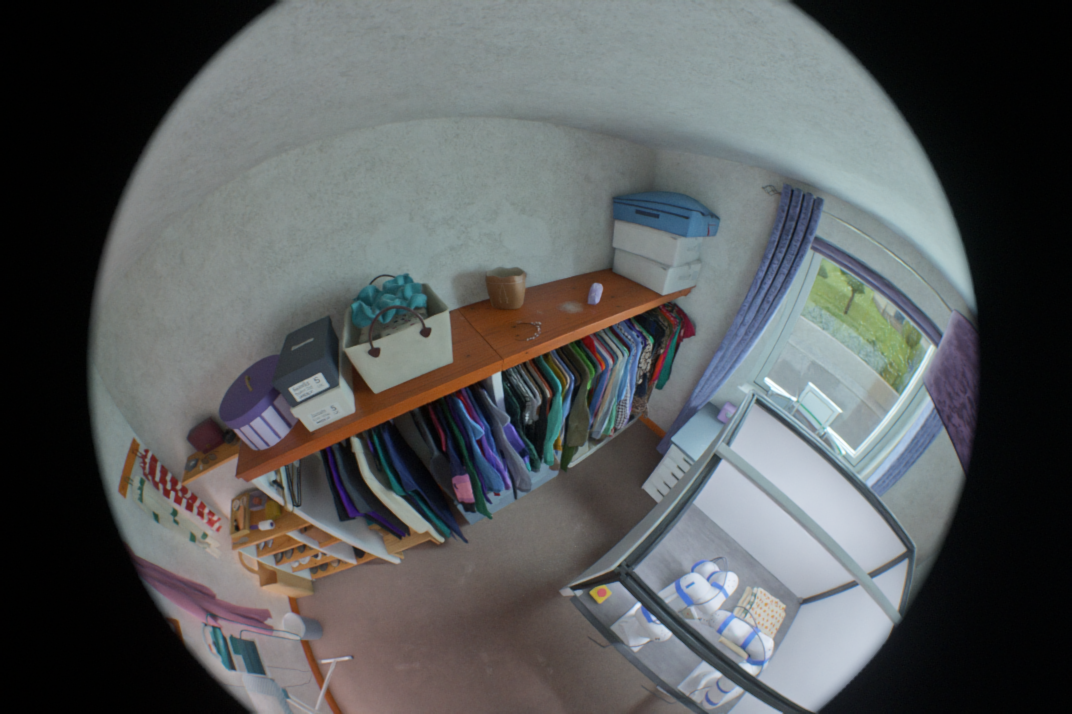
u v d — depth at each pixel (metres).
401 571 1.420
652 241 1.253
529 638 1.114
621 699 0.676
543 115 0.769
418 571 1.441
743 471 0.473
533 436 1.305
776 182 0.782
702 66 0.200
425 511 1.199
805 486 0.558
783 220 0.783
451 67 0.302
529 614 1.253
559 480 2.078
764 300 1.058
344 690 0.491
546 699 0.736
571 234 1.367
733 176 0.982
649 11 0.095
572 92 0.497
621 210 1.299
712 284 1.442
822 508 0.484
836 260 0.693
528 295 1.329
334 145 0.532
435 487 1.632
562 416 1.261
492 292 1.142
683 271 1.341
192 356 0.472
